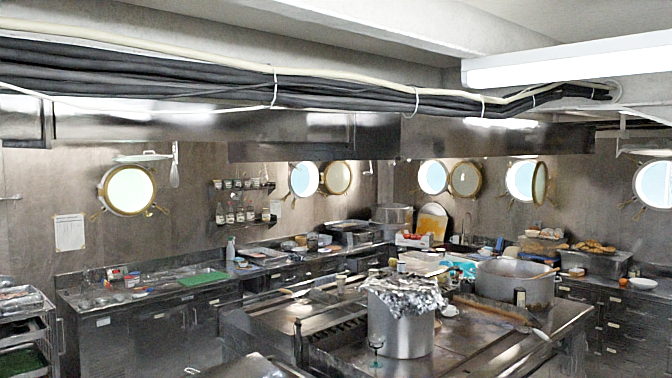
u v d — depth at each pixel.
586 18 1.319
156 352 3.667
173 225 4.382
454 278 3.557
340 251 5.114
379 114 1.757
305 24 1.395
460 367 2.494
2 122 1.086
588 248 4.255
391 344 2.529
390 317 2.518
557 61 1.043
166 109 1.353
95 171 3.875
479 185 5.266
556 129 2.662
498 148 2.202
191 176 4.470
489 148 2.143
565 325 3.011
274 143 2.257
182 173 4.404
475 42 1.226
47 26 0.523
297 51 1.577
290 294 3.609
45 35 1.070
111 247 4.009
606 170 4.397
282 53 1.535
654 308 3.676
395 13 0.996
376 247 5.459
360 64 1.792
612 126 4.046
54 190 3.678
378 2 0.957
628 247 4.304
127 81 0.597
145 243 4.210
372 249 5.412
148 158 3.835
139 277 4.091
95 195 3.889
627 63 0.944
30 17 1.048
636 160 4.211
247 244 4.943
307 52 1.607
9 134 1.097
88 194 3.850
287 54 1.549
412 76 2.020
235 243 4.866
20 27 0.507
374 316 2.592
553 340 2.713
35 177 3.582
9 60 0.528
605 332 3.946
